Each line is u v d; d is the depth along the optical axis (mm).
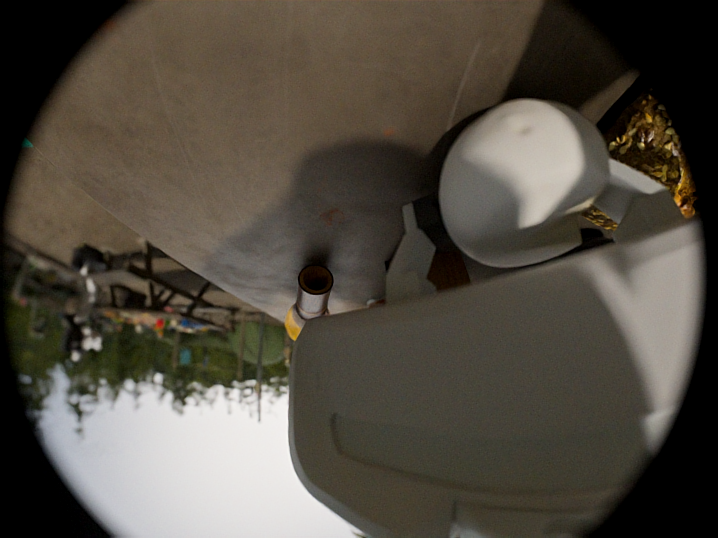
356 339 66
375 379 56
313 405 68
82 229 1061
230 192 81
